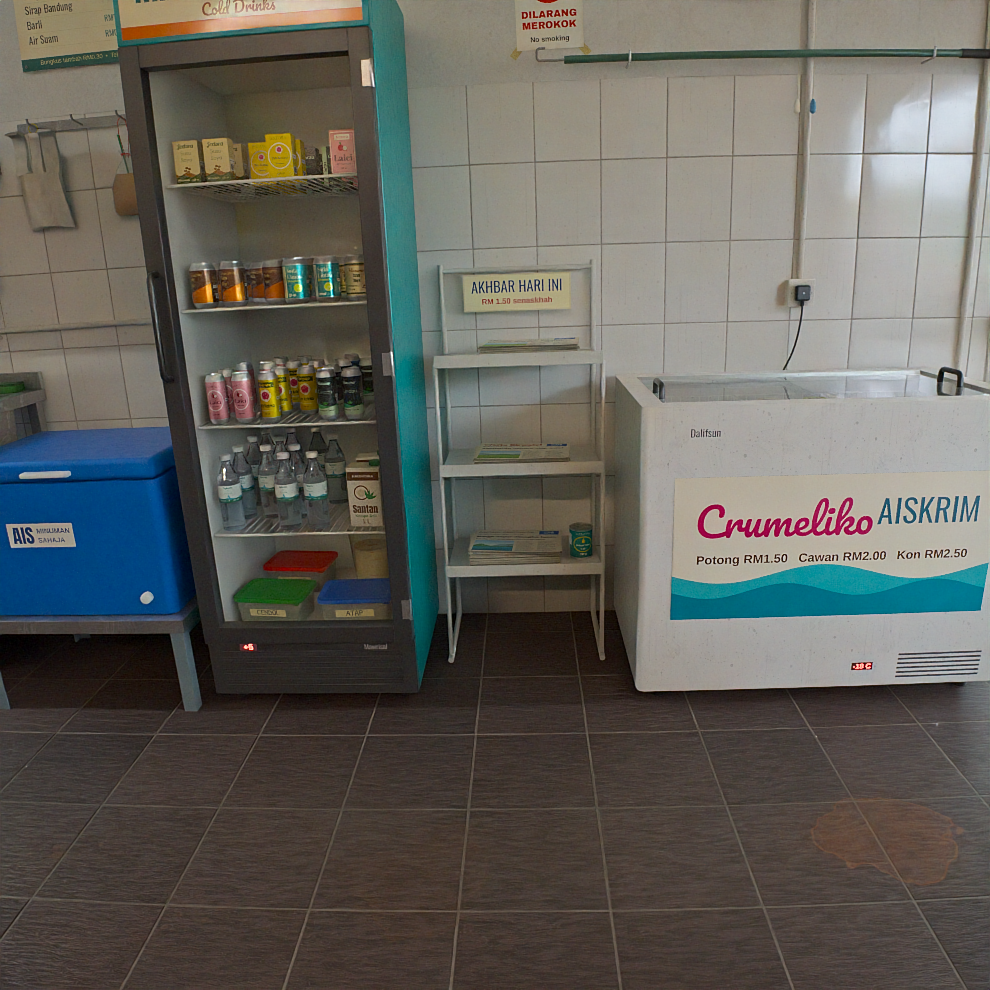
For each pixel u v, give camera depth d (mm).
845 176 2284
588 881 1525
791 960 1316
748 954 1334
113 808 1780
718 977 1292
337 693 2264
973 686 2137
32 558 2090
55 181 2329
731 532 1974
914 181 2279
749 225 2338
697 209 2331
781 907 1433
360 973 1332
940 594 2004
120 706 2222
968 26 2143
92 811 1770
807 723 2018
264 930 1428
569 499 2620
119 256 2434
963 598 2005
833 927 1378
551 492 2615
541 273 2372
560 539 2453
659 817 1697
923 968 1276
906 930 1357
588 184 2322
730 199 2319
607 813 1719
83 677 2394
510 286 2386
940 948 1313
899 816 1651
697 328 2437
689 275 2390
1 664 2487
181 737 2062
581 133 2280
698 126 2261
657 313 2428
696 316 2426
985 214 2297
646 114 2257
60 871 1580
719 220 2338
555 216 2354
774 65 2201
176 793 1832
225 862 1605
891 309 2394
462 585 2728
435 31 2210
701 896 1472
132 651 2558
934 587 1999
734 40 2186
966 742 1891
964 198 2286
